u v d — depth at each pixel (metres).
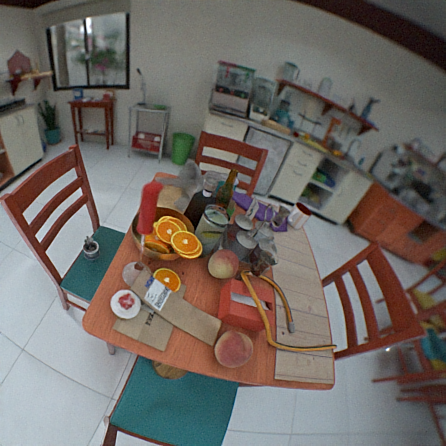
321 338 0.273
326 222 1.581
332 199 1.358
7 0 1.237
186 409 0.423
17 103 1.901
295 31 0.785
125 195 1.956
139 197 1.927
